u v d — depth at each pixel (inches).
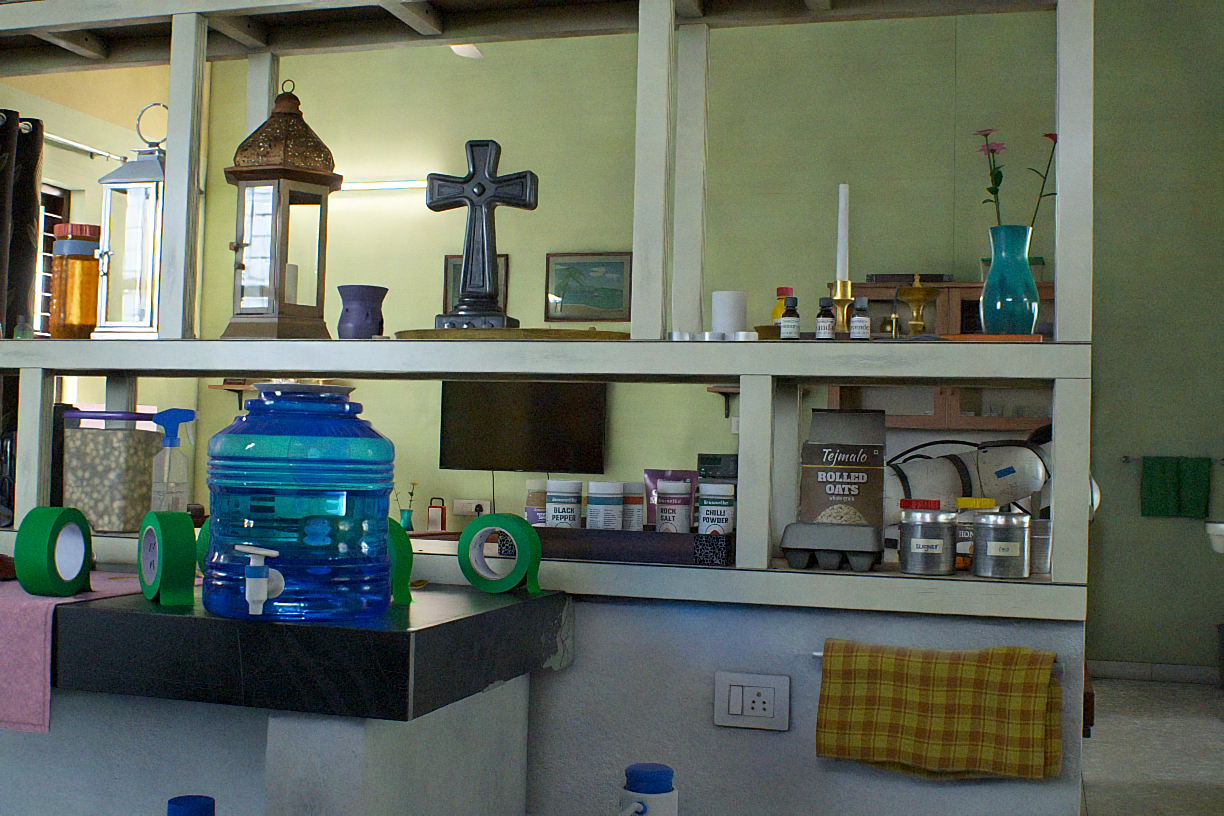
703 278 99.63
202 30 100.02
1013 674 81.05
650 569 88.15
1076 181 81.74
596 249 305.64
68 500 103.00
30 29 103.97
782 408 96.50
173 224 99.05
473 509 310.87
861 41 290.94
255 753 97.32
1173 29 273.36
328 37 107.64
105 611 72.16
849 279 289.77
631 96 304.75
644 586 88.22
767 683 86.99
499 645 78.78
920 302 91.45
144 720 99.98
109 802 100.58
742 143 297.32
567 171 308.25
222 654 70.10
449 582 91.97
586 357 89.90
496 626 78.29
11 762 103.15
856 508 92.71
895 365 84.33
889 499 102.67
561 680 91.17
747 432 86.74
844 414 96.44
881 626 85.50
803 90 294.03
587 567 89.33
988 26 283.66
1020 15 281.92
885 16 96.40
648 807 81.04
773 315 95.71
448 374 103.66
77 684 72.49
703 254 99.31
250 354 96.85
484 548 97.82
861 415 96.13
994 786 83.21
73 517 76.82
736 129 297.81
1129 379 273.33
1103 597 273.10
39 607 73.16
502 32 103.52
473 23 104.22
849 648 83.92
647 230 89.08
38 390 101.80
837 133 291.64
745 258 296.17
